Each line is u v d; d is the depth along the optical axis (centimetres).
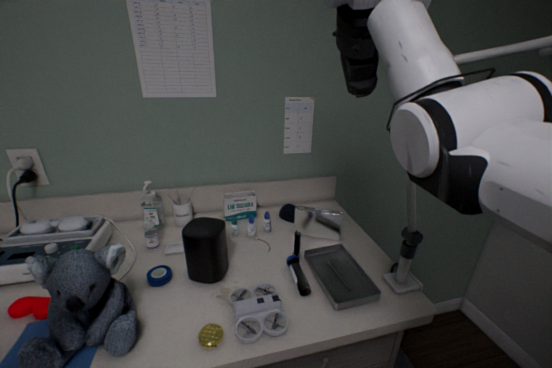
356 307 62.0
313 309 61.2
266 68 87.3
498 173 21.3
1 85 72.1
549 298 128.0
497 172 21.4
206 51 80.8
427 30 30.6
